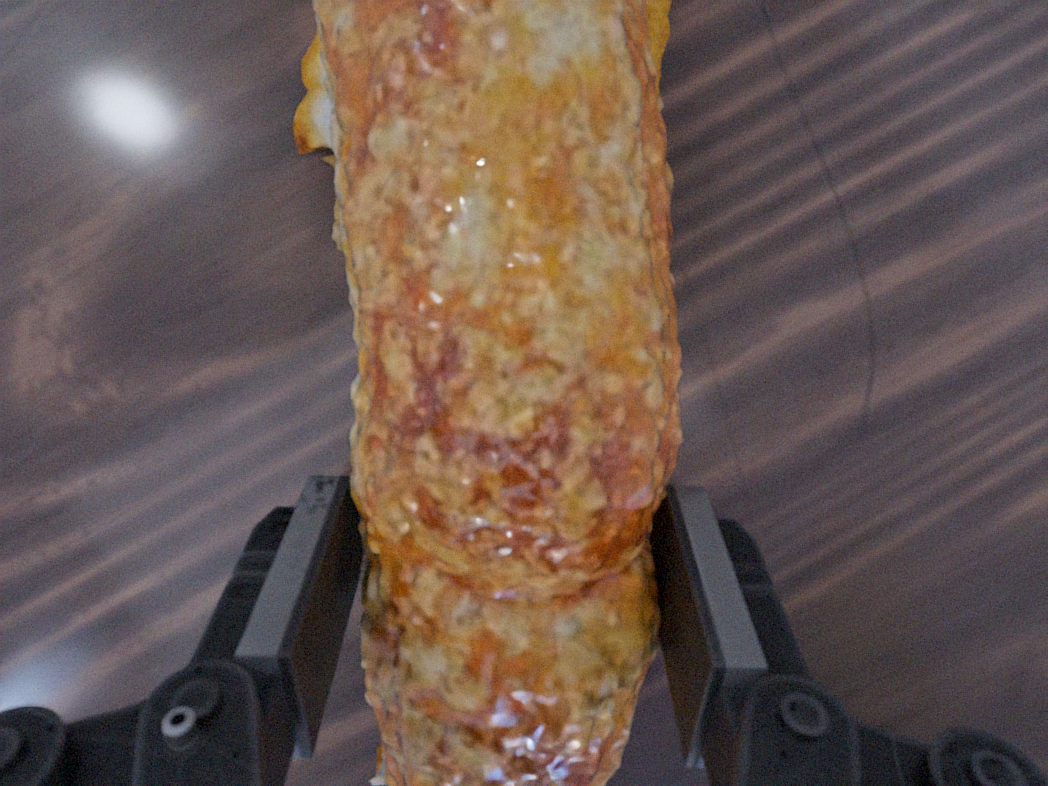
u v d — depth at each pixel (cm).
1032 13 12.3
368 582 10.9
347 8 9.8
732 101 12.5
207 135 12.8
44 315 13.1
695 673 9.2
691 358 12.9
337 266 12.9
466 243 9.2
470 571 9.8
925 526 13.1
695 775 13.6
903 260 12.7
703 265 12.8
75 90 12.7
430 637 10.0
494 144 9.1
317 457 13.2
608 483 9.2
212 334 13.1
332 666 10.4
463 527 9.2
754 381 13.0
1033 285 12.7
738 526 11.1
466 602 10.0
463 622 9.9
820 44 12.4
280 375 13.1
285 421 13.2
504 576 9.6
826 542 13.2
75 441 13.3
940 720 13.4
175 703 7.5
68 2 12.6
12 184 12.9
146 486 13.3
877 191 12.6
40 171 12.9
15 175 12.9
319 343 13.0
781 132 12.6
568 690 9.8
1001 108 12.5
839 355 12.9
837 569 13.2
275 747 8.4
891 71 12.4
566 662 9.9
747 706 7.8
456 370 9.1
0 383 13.2
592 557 9.5
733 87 12.5
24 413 13.3
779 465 13.1
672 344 10.2
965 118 12.5
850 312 12.8
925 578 13.2
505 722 9.8
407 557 10.2
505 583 9.8
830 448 13.0
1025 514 13.1
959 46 12.4
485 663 9.8
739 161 12.6
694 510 10.8
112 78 12.7
